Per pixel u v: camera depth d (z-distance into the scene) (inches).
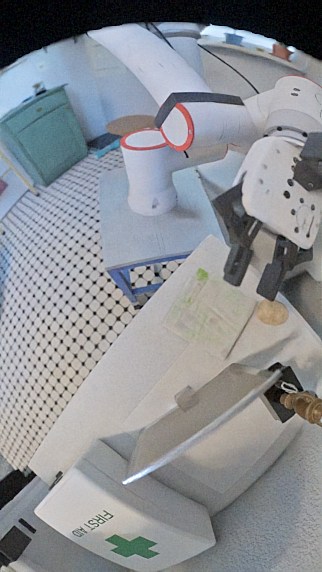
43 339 35.27
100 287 35.62
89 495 6.75
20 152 19.55
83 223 36.25
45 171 30.07
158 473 10.47
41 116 13.29
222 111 3.69
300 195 4.26
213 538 6.96
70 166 36.59
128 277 27.58
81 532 6.61
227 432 10.56
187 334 10.55
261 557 4.55
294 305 25.91
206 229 17.24
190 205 17.37
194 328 10.62
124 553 6.54
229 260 6.52
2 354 35.16
